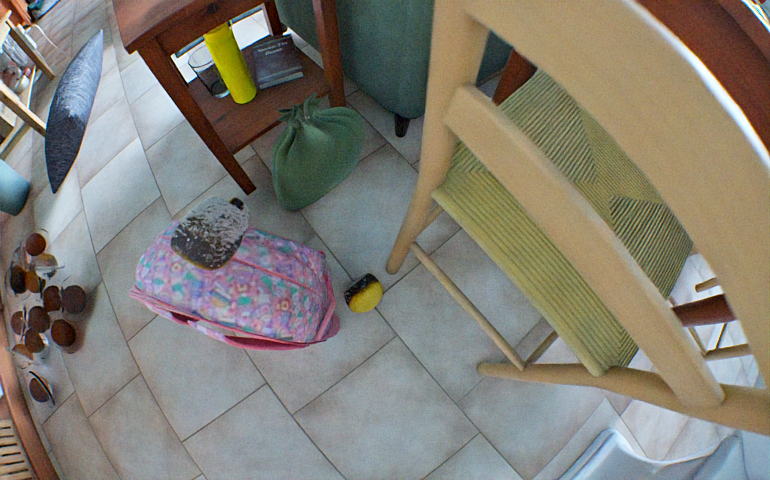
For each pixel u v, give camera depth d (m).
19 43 0.752
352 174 0.860
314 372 0.696
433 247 0.796
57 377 0.634
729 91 0.202
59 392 0.618
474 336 0.725
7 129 0.741
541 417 0.654
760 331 0.063
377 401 0.676
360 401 0.676
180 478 0.582
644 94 0.077
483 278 0.771
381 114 0.929
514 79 0.525
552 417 0.653
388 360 0.707
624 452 0.517
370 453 0.634
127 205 0.830
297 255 0.473
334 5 0.510
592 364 0.292
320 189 0.800
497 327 0.732
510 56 0.500
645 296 0.142
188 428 0.633
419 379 0.693
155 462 0.589
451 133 0.240
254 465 0.613
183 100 0.464
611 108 0.093
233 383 0.680
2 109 0.684
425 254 0.544
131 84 1.014
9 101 0.638
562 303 0.308
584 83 0.097
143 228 0.805
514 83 0.534
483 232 0.337
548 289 0.313
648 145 0.087
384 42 0.560
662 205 0.346
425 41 0.524
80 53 0.693
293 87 0.731
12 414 0.475
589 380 0.310
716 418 0.113
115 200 0.836
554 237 0.190
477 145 0.204
